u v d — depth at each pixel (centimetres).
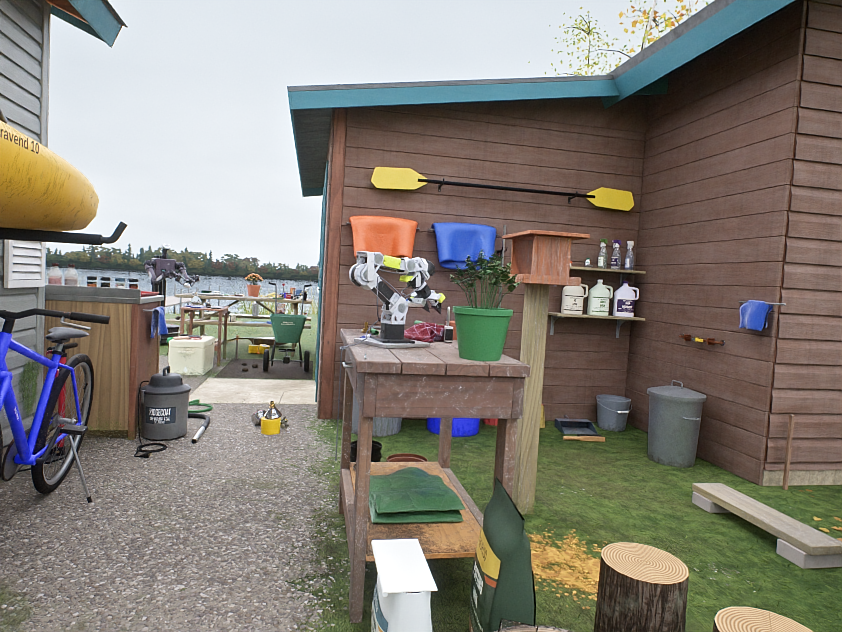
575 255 461.9
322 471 315.2
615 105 459.9
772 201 333.8
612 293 456.1
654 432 369.4
